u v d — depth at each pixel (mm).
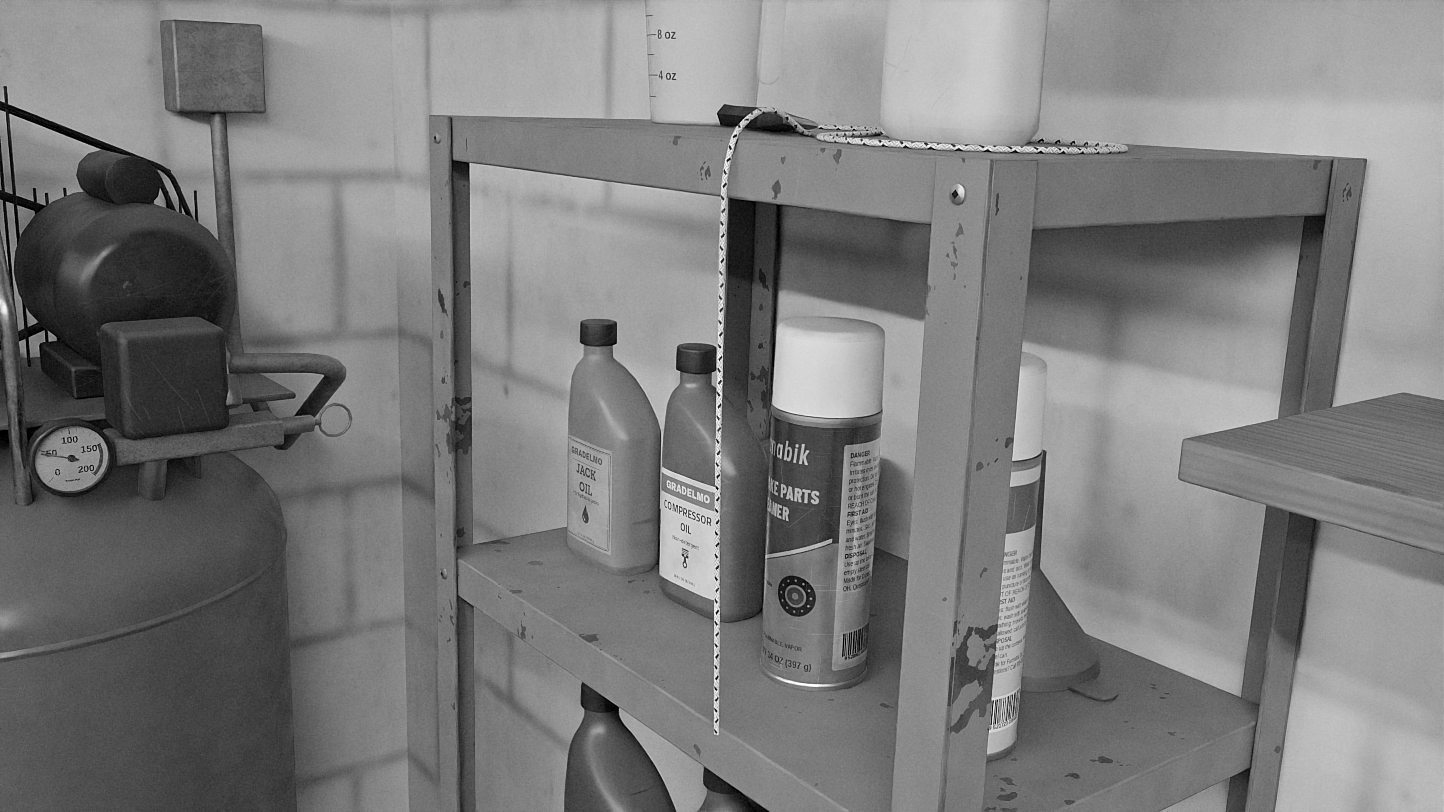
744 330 1143
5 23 1422
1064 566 913
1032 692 798
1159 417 838
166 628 1112
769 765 705
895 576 983
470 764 1063
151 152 1536
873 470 774
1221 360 799
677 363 892
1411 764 734
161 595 1106
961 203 547
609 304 1340
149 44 1512
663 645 846
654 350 1284
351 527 1781
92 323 1146
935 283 565
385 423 1780
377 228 1719
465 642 1037
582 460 970
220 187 1543
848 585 778
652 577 964
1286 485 556
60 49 1459
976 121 702
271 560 1244
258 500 1266
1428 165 691
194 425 1101
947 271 559
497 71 1471
